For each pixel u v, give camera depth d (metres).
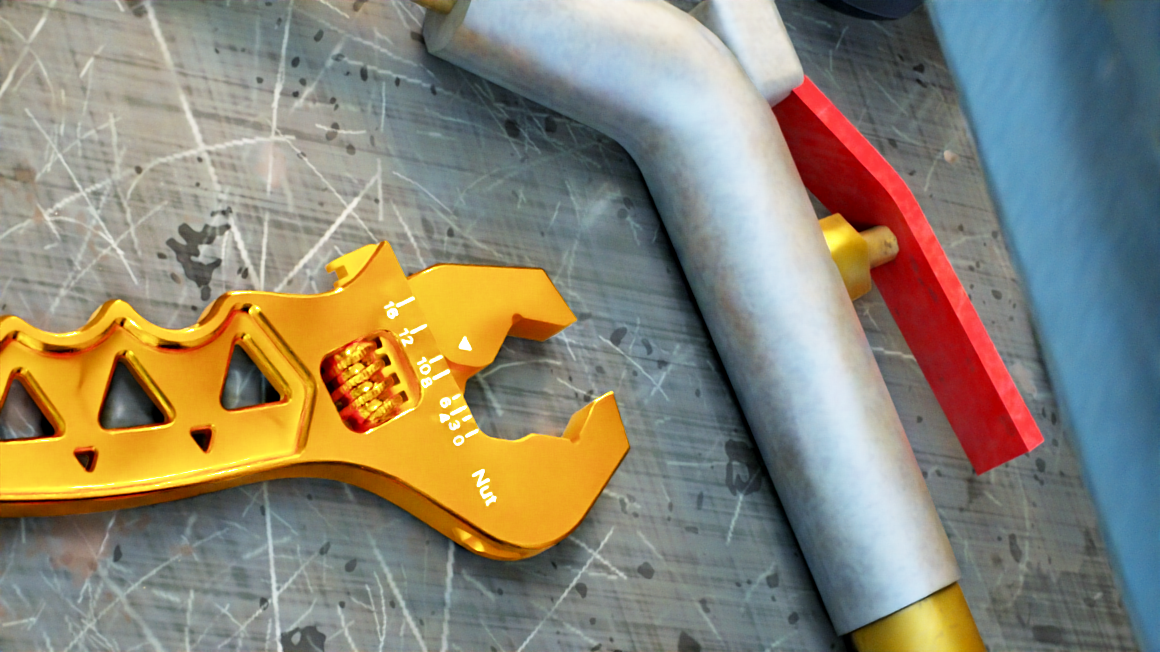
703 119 0.439
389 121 0.433
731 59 0.446
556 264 0.441
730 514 0.445
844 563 0.435
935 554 0.436
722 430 0.449
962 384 0.462
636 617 0.429
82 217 0.399
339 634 0.401
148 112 0.410
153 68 0.413
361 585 0.406
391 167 0.430
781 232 0.438
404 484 0.405
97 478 0.382
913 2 0.481
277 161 0.420
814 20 0.487
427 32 0.438
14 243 0.392
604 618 0.426
